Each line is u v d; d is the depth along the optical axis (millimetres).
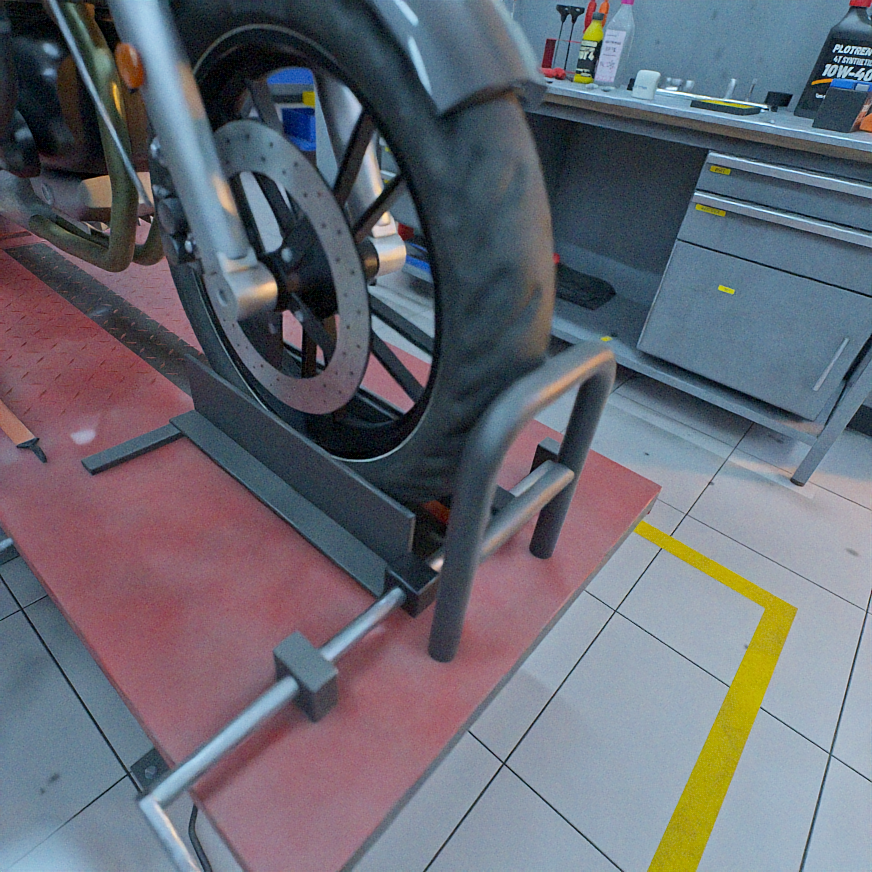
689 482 1658
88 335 1030
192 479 755
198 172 499
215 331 763
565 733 1028
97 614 582
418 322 2343
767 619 1280
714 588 1340
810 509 1611
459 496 438
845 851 918
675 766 1000
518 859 866
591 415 564
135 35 460
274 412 748
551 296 453
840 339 1463
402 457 573
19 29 681
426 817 899
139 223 910
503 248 410
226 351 767
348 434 693
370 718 523
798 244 1441
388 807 466
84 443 792
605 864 872
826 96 1365
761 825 937
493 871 851
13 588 1159
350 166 516
